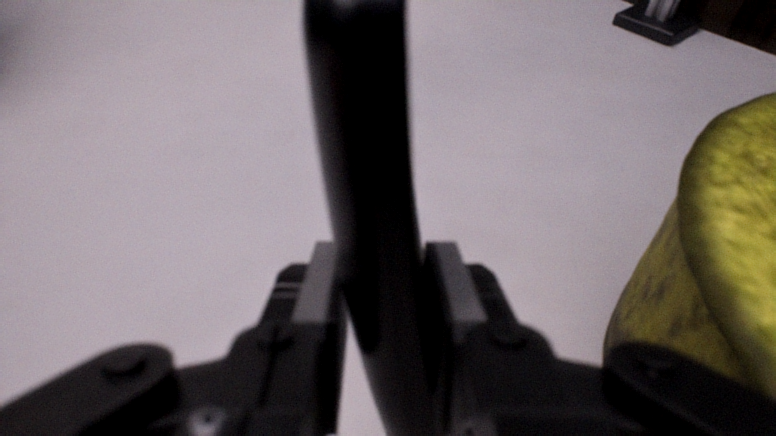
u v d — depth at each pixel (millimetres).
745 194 167
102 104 362
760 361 123
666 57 467
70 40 428
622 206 313
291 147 338
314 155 333
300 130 352
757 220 158
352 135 67
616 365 69
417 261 80
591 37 489
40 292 244
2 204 285
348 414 210
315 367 69
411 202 73
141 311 240
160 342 229
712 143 190
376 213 74
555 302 257
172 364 69
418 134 357
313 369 68
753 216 159
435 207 303
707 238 152
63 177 304
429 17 502
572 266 275
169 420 66
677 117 392
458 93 400
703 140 193
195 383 73
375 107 64
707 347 152
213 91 383
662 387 65
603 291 264
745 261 145
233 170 318
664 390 64
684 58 468
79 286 248
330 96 65
